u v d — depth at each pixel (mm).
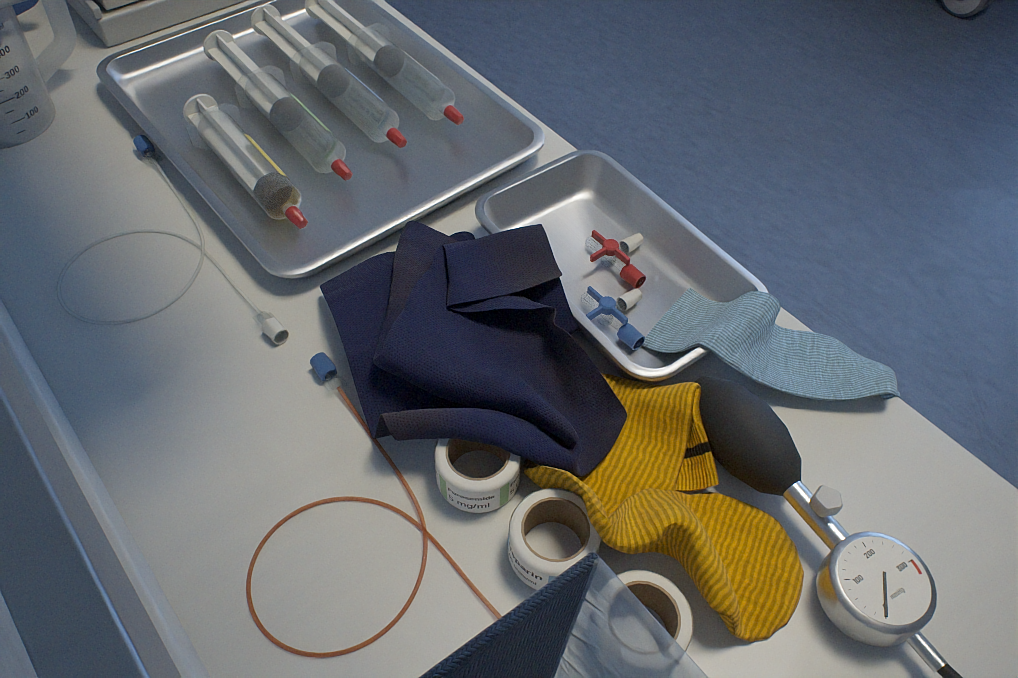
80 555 99
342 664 429
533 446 469
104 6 750
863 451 519
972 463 516
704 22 2460
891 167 2060
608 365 556
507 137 700
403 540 473
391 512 484
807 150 2093
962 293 1798
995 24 2501
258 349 556
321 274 600
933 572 470
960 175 2049
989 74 2331
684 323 568
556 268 554
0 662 186
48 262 600
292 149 683
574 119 2145
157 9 776
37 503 103
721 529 478
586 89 2230
